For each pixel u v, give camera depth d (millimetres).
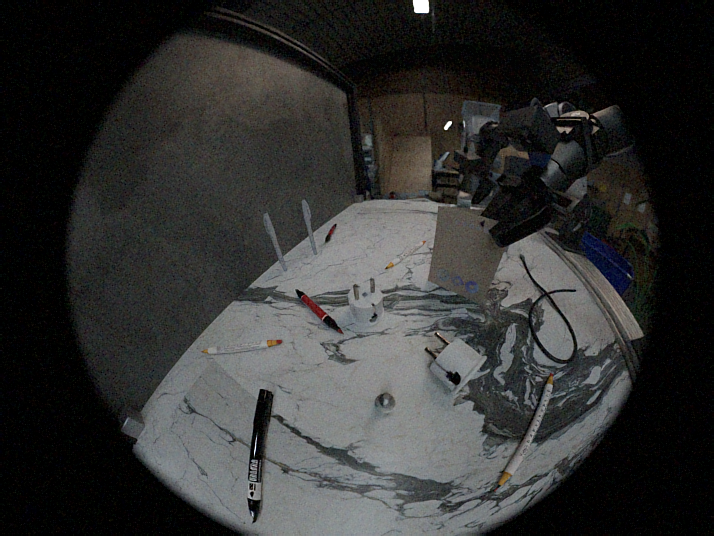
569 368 89
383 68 4075
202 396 118
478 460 62
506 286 252
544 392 84
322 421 122
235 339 208
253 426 99
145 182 93
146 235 113
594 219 1646
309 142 428
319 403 140
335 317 246
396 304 258
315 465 80
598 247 619
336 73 378
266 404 124
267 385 153
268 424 112
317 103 402
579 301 163
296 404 137
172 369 133
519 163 1261
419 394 141
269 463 73
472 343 180
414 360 177
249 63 150
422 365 170
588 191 1779
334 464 83
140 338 93
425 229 488
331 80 419
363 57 3779
